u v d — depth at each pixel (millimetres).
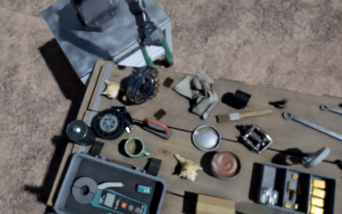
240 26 1617
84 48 1293
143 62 1456
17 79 1902
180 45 1673
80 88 1745
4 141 1749
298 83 1418
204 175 865
